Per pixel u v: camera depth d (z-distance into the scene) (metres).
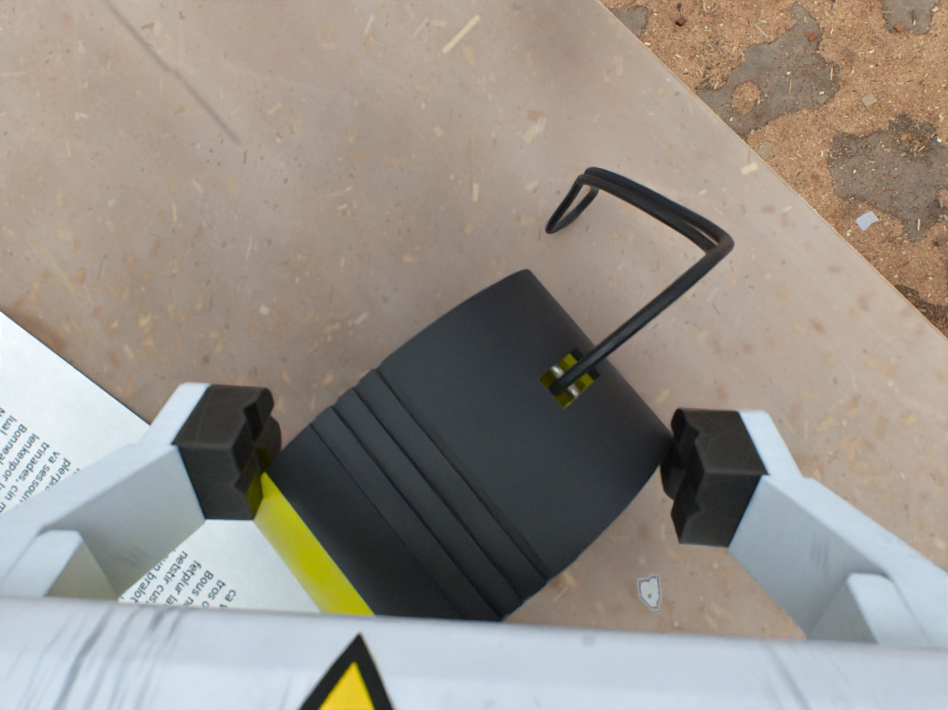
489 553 0.090
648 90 0.175
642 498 0.167
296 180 0.182
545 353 0.100
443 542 0.091
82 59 0.190
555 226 0.168
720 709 0.052
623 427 0.100
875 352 0.165
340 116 0.182
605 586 0.166
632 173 0.174
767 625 0.162
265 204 0.182
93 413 0.181
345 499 0.092
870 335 0.165
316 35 0.184
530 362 0.097
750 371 0.167
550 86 0.177
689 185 0.172
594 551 0.167
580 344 0.107
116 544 0.086
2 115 0.191
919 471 0.161
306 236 0.180
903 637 0.066
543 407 0.094
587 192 0.174
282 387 0.177
